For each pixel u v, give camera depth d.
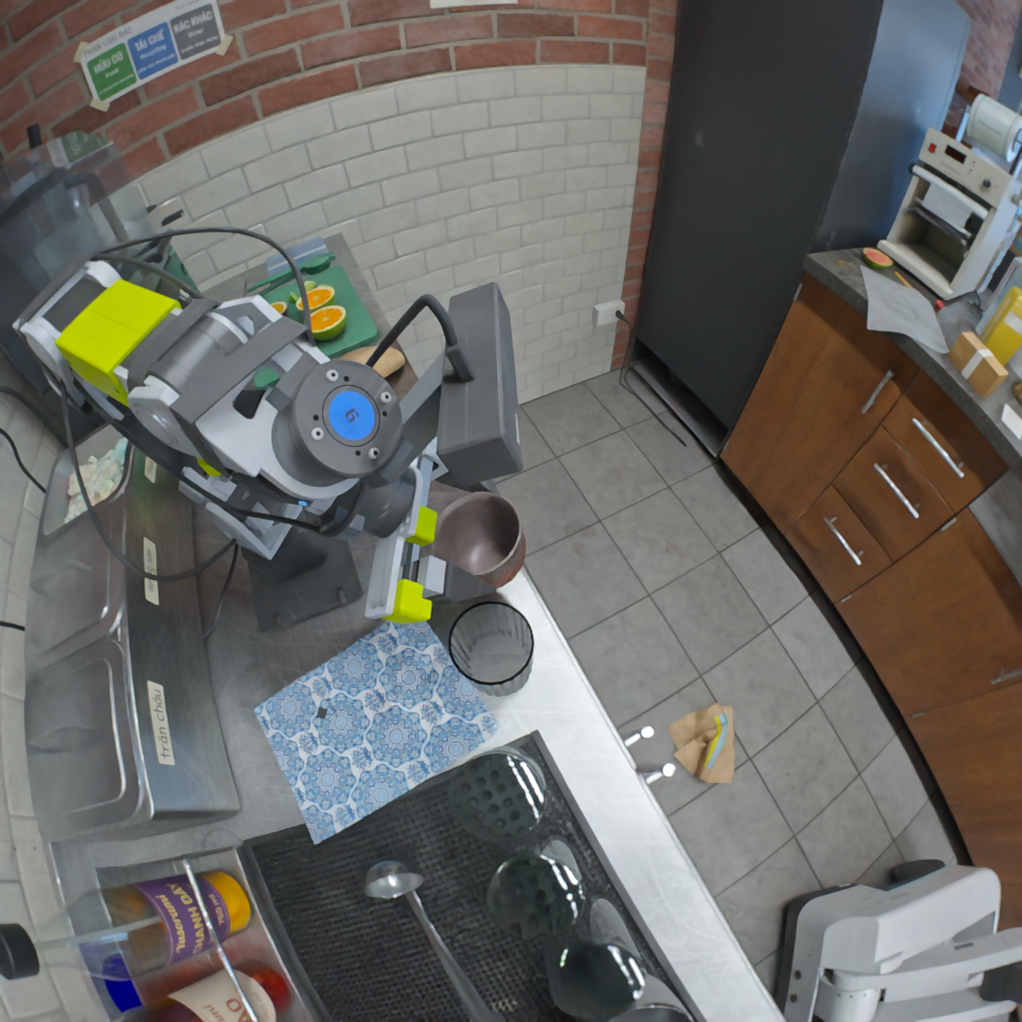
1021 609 0.543
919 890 0.536
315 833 0.313
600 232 1.276
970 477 0.628
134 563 0.343
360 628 0.434
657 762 1.093
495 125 0.869
